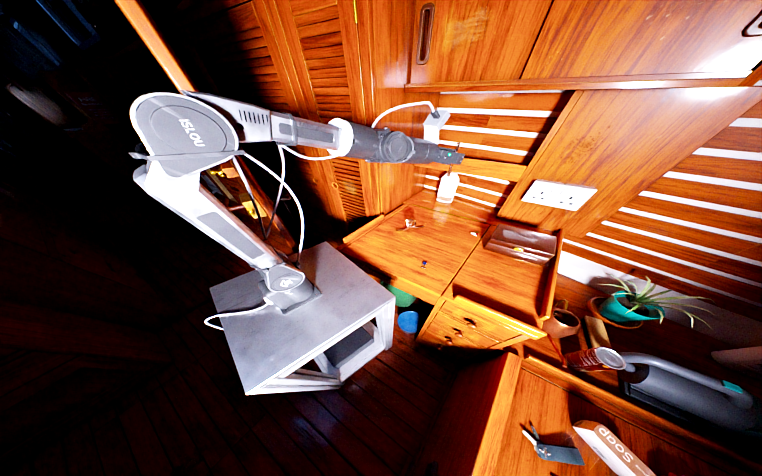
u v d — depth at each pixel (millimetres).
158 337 1086
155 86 1506
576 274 751
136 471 700
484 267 562
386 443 743
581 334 584
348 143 264
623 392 467
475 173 691
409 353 995
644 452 395
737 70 292
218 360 986
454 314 551
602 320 610
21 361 588
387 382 898
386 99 507
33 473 701
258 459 717
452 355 857
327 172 771
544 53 373
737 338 552
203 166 177
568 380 492
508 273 542
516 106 576
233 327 396
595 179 534
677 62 312
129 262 1467
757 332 526
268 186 1164
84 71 1374
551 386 485
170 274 1466
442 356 961
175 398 866
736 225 443
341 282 484
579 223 632
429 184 973
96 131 1965
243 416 813
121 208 2348
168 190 187
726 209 442
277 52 516
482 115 647
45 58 1608
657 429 421
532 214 690
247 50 571
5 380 583
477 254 606
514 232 600
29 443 703
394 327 1105
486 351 625
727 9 267
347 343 828
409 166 780
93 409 807
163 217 2154
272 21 465
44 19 1208
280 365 339
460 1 390
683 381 411
